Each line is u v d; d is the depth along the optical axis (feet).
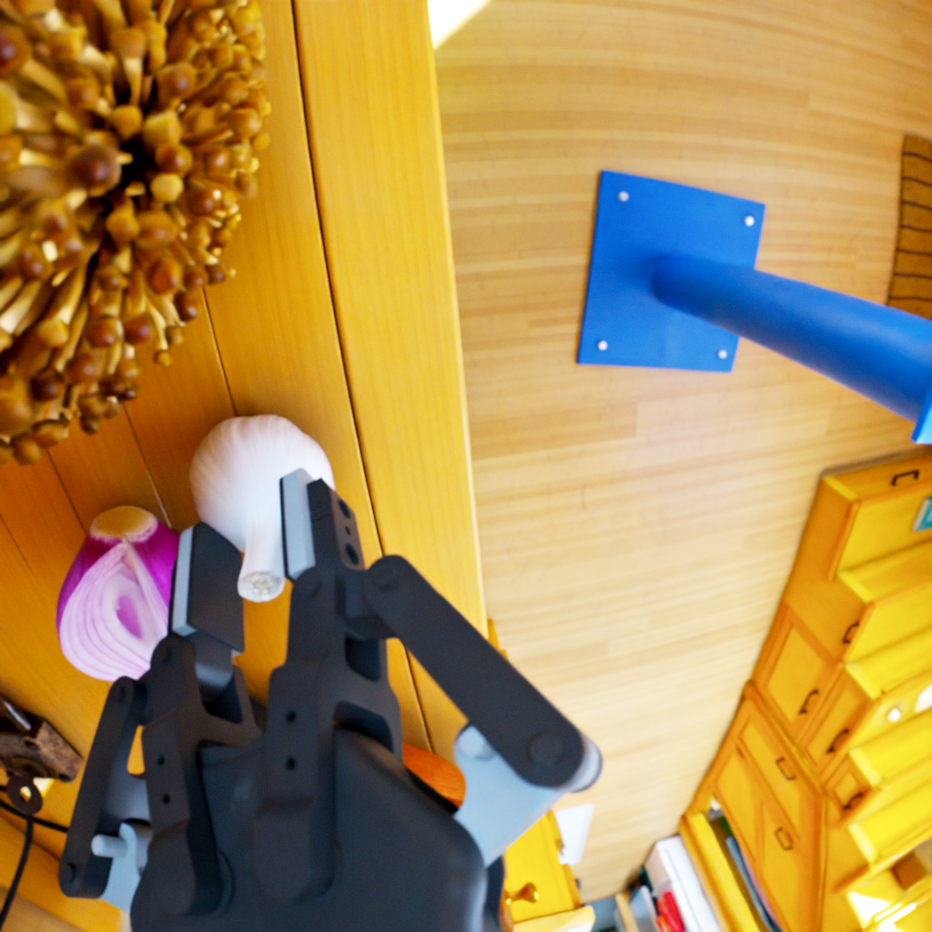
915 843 3.756
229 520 0.484
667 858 8.761
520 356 3.711
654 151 3.126
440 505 0.695
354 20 0.412
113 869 0.283
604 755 6.670
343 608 0.354
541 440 4.064
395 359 0.592
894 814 4.186
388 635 0.375
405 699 0.881
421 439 0.645
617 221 3.299
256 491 0.475
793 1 2.624
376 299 0.556
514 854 2.867
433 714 0.914
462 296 3.443
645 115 2.998
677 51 2.793
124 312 0.307
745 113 3.040
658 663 5.759
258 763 0.288
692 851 8.285
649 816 8.327
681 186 3.227
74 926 1.075
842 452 4.700
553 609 4.983
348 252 0.527
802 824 5.085
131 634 0.543
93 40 0.213
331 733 0.282
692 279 3.049
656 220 3.327
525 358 3.724
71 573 0.484
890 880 4.045
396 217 0.517
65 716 0.803
